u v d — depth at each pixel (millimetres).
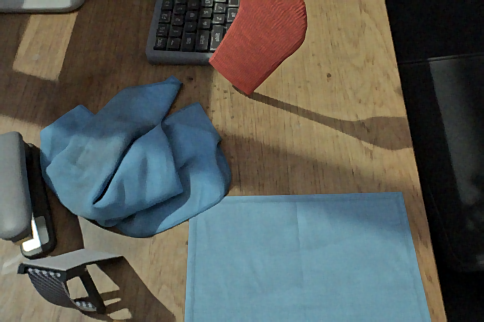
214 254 427
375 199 449
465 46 1484
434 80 855
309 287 408
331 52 551
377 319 392
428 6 1586
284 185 462
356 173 466
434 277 409
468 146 773
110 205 402
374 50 550
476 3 1583
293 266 418
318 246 427
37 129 511
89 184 439
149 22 591
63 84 543
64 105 527
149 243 436
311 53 552
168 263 426
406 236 428
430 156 767
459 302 1076
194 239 436
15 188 409
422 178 761
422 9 1579
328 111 507
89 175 453
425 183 755
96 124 491
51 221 446
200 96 525
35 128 512
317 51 553
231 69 484
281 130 496
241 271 418
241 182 466
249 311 399
